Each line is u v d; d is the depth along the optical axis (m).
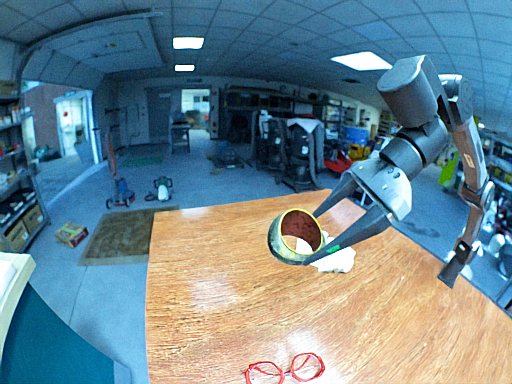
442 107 0.130
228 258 0.522
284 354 0.257
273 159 3.533
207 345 0.270
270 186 3.142
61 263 1.062
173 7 1.508
